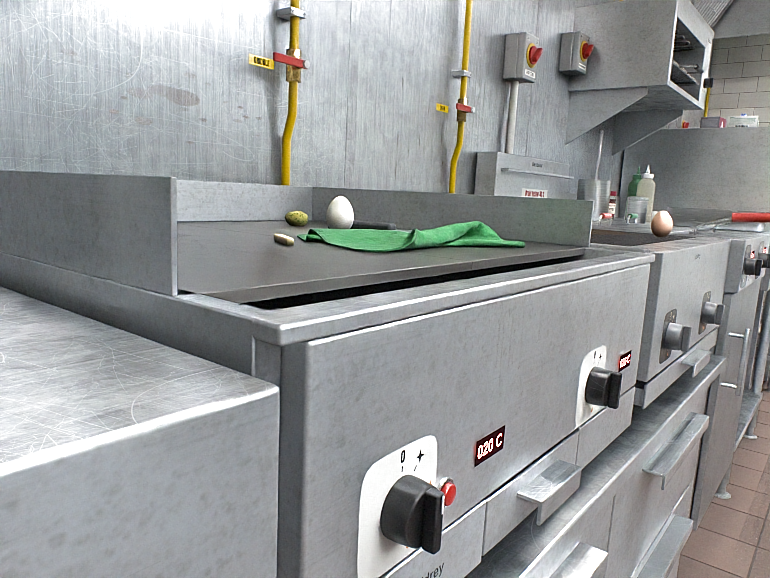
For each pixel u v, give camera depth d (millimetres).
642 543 991
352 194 1171
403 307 372
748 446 2450
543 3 1998
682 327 947
